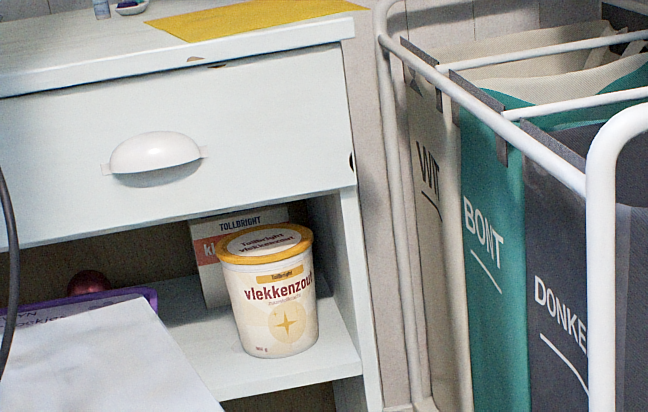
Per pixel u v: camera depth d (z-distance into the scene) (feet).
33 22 4.073
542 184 2.846
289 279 3.744
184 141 3.231
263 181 3.365
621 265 2.475
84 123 3.203
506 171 3.215
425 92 4.007
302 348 3.903
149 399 2.142
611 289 2.372
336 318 4.145
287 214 4.291
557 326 2.983
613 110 3.698
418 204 4.577
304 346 3.904
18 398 2.230
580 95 3.755
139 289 4.075
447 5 4.575
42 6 4.341
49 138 3.208
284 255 3.681
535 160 2.622
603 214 2.283
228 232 4.269
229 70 3.194
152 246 4.704
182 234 4.699
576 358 2.881
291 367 3.816
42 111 3.169
